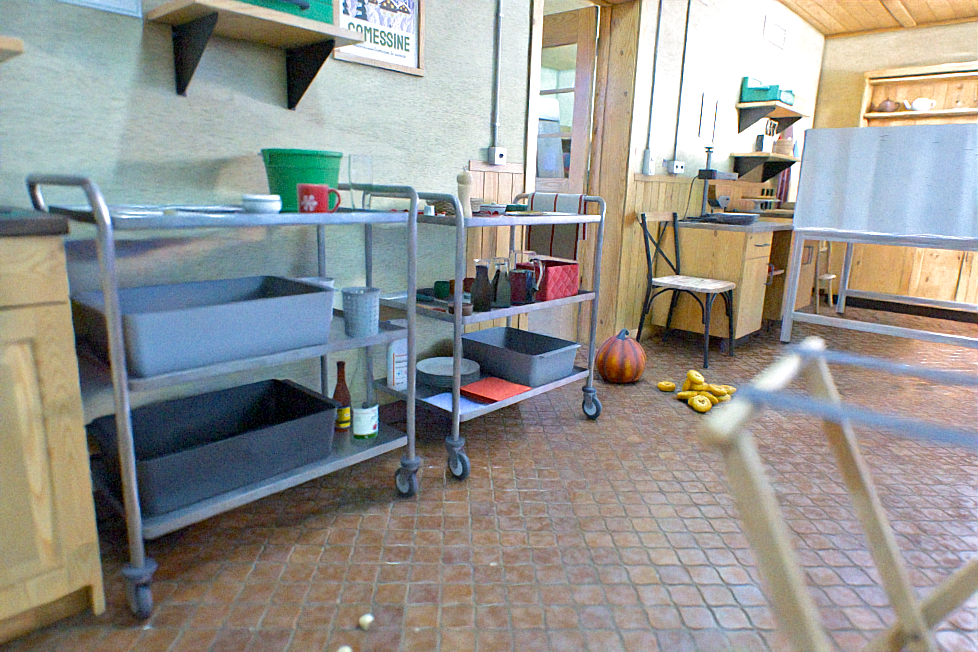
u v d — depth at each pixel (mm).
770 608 1491
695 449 2398
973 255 4976
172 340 1380
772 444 2471
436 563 1623
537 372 2432
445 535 1752
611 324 3828
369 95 2222
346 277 2282
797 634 586
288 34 1760
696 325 3964
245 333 1508
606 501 1974
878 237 3702
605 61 3595
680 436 2521
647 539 1766
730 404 625
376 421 1858
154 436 1727
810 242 4846
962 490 2132
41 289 1189
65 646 1295
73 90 1565
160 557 1607
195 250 1859
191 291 1741
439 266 2626
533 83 2855
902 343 4293
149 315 1328
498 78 2673
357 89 2180
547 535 1769
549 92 3848
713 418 584
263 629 1364
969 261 4998
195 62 1662
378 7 2182
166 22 1669
